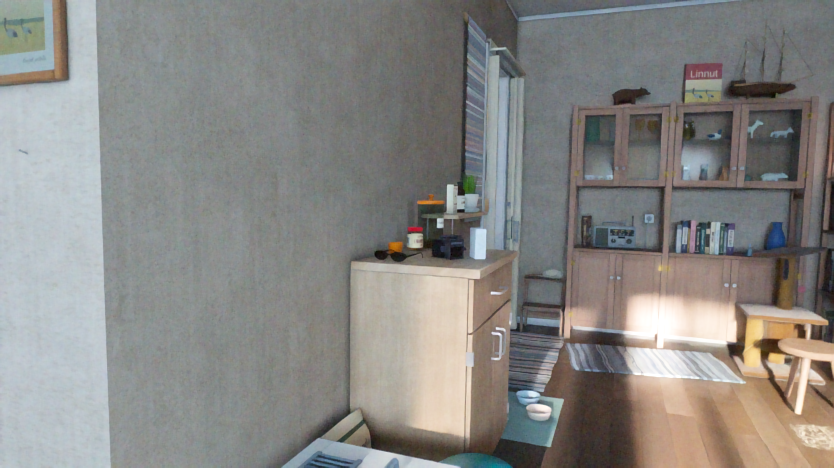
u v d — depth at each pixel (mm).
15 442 1076
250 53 1296
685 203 4025
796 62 3712
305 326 1583
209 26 1165
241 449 1332
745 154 3579
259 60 1330
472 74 3090
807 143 3450
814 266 3761
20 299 1038
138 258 1020
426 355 1751
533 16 4308
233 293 1279
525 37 4354
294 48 1467
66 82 951
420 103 2387
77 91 943
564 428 2504
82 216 960
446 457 1752
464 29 2973
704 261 3714
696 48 3924
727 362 3546
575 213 4274
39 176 993
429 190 2551
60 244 986
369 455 1412
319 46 1585
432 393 1753
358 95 1831
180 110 1100
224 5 1205
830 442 2395
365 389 1841
